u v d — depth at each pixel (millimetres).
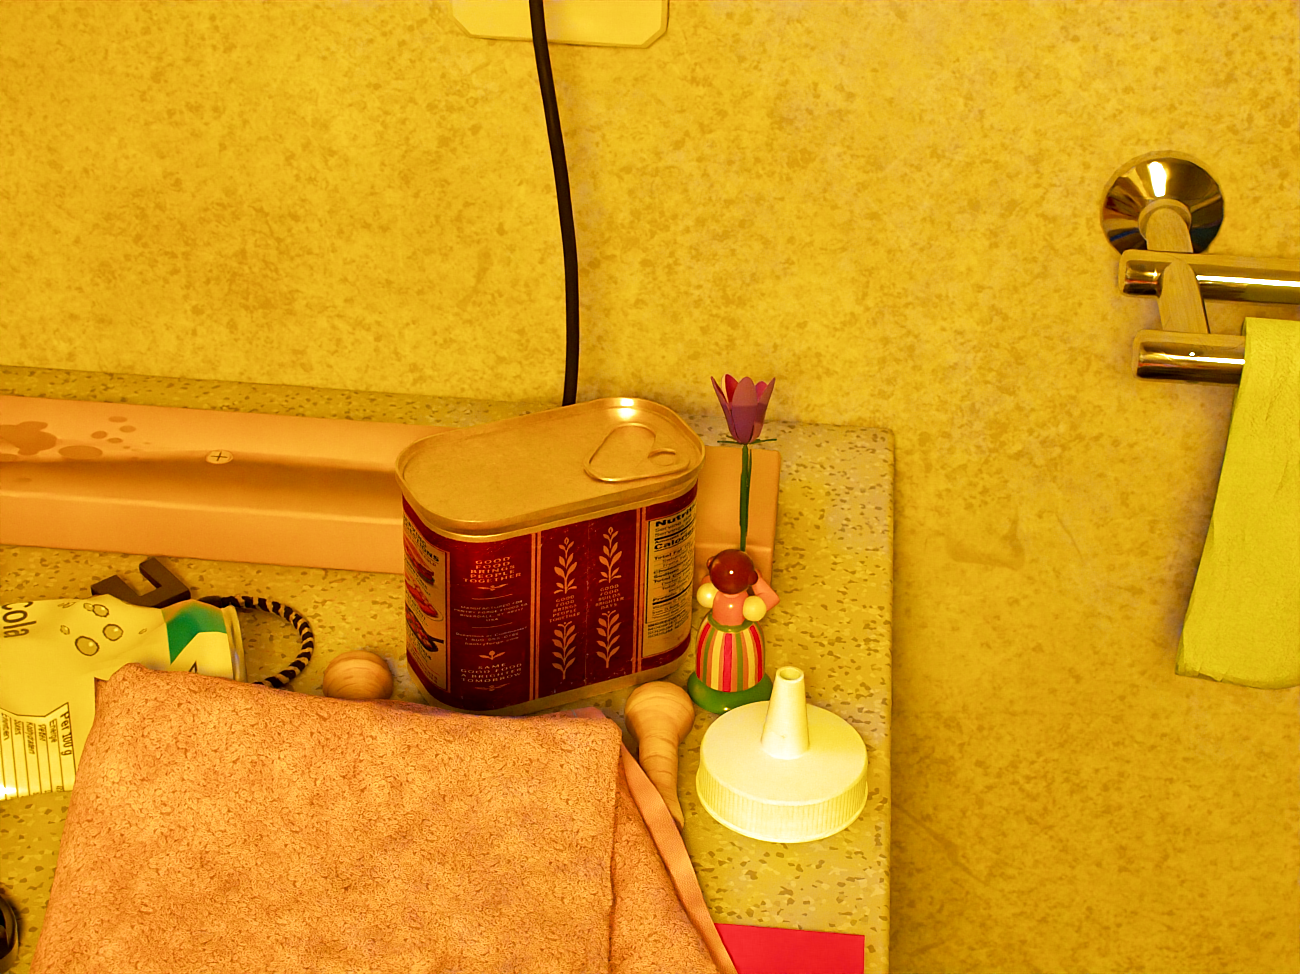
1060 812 1113
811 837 787
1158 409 1001
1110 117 936
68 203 995
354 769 741
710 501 912
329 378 1027
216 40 952
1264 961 1149
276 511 898
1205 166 937
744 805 784
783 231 973
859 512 954
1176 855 1120
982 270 975
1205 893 1130
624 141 959
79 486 907
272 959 684
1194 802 1104
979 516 1035
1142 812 1109
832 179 960
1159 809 1107
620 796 760
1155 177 936
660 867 744
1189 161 935
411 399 1017
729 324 997
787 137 952
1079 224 961
